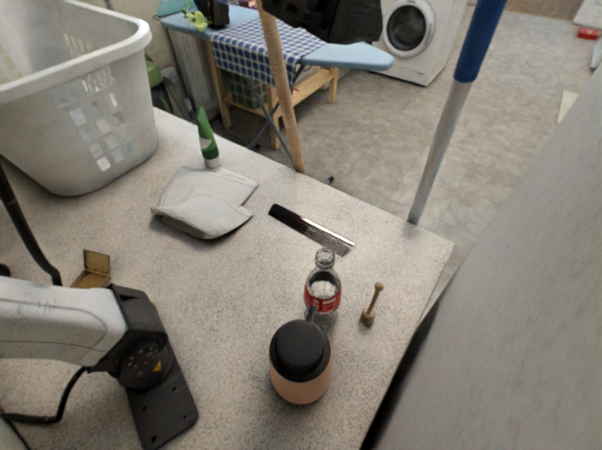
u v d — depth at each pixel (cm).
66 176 61.8
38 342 26.5
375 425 54.9
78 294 30.1
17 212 21.1
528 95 273.8
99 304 31.2
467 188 197.6
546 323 13.2
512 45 346.4
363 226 61.1
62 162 59.0
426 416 24.5
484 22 30.8
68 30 78.2
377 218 62.4
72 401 41.7
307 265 55.4
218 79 214.7
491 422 13.5
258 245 58.3
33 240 23.6
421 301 50.7
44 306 26.2
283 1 23.5
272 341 36.9
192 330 47.9
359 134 237.1
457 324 31.0
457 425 17.2
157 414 39.7
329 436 39.0
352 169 210.5
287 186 68.7
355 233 60.0
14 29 80.0
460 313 32.3
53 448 38.4
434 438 19.8
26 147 53.9
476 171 208.2
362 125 245.0
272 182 69.6
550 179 24.6
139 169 72.9
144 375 38.7
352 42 25.3
